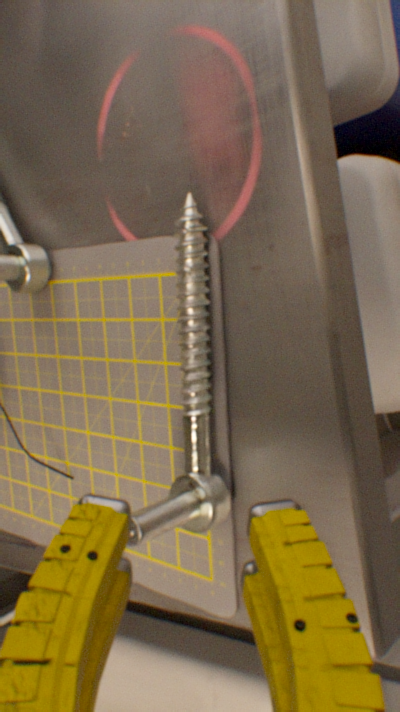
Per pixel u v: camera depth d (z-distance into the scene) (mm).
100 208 364
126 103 338
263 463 313
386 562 297
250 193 294
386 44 628
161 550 369
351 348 289
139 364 358
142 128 333
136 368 360
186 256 300
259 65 281
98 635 200
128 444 374
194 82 306
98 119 354
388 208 605
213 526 314
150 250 339
